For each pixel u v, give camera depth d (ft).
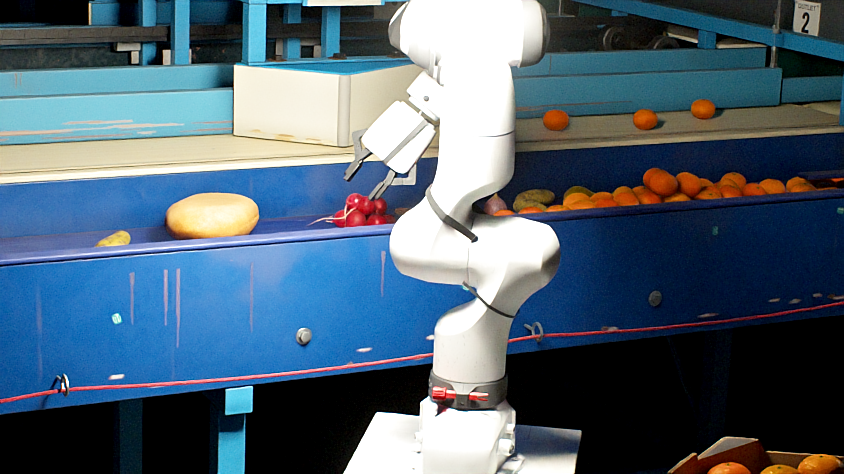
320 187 11.718
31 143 11.649
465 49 8.293
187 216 10.430
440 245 8.418
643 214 10.692
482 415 8.525
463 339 8.505
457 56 8.274
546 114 12.889
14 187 10.786
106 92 11.884
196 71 13.212
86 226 11.051
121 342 9.358
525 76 13.308
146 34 13.548
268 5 13.885
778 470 7.266
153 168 11.158
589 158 12.623
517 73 14.462
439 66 8.292
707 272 11.012
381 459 8.769
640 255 10.750
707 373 13.944
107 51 14.320
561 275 10.524
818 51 13.853
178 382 9.392
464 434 8.444
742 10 15.271
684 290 10.964
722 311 11.138
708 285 11.040
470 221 8.464
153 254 9.326
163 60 13.510
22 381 9.161
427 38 8.302
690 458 7.376
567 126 13.128
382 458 8.783
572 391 15.901
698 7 15.855
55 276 9.109
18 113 11.557
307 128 12.015
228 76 13.336
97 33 13.378
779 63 15.618
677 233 10.838
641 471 13.796
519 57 8.406
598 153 12.648
